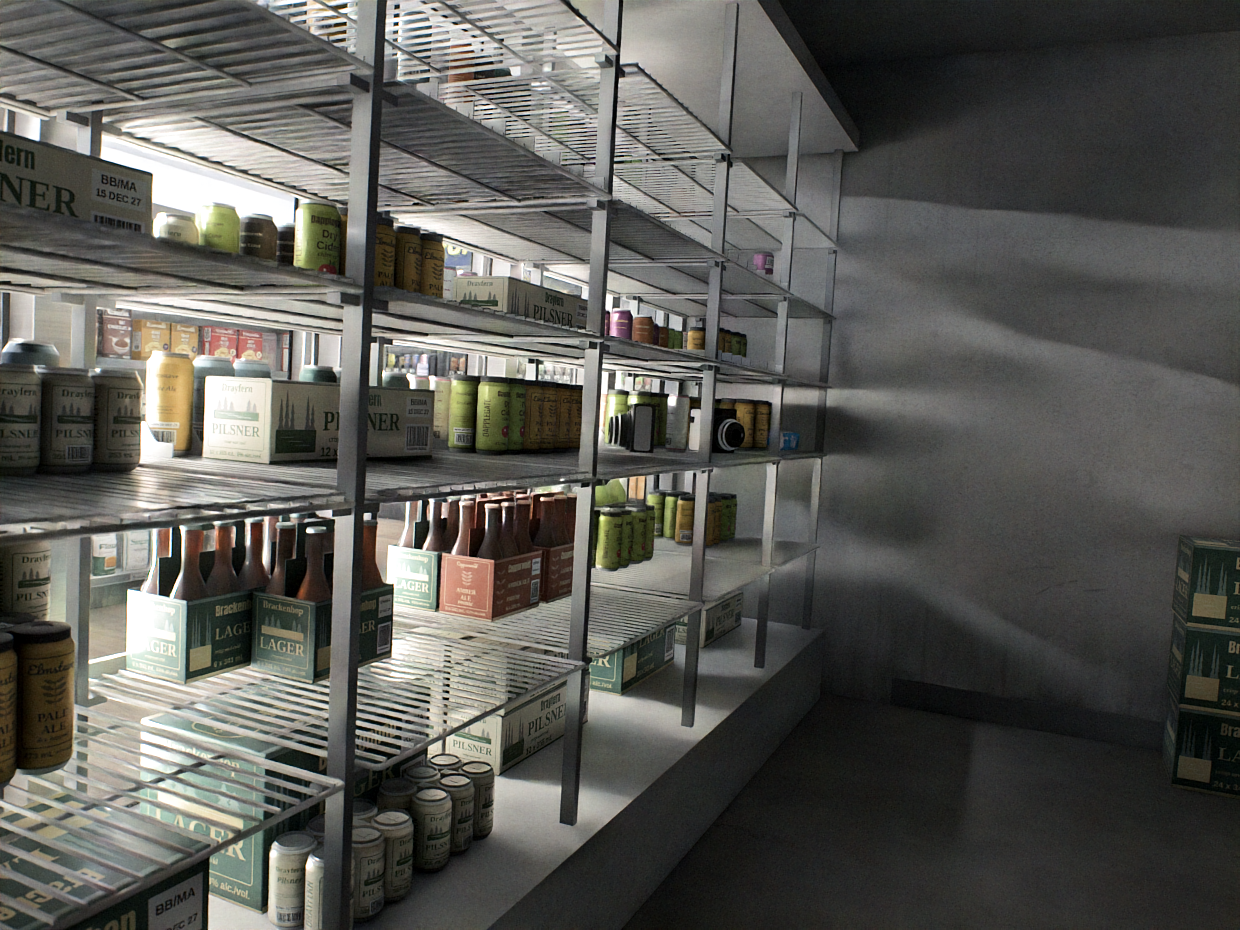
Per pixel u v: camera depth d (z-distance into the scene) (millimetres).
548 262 2338
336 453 1472
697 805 2182
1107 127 3020
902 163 3292
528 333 1639
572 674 1670
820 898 1969
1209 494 2935
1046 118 3095
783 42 2356
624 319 2691
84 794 982
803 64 2527
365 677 1462
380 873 1338
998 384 3185
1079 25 2909
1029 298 3136
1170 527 2983
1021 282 3144
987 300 3191
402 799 1499
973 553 3236
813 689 3281
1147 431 3002
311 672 1406
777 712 2824
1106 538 3062
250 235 1518
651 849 1924
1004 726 3186
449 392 2048
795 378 2815
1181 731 2683
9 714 976
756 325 3531
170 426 1396
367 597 1508
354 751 1111
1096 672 3086
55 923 751
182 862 865
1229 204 2886
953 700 3267
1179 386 2960
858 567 3402
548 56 2347
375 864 1328
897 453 3332
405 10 1458
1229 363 2901
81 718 1303
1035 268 3125
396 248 1594
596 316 1628
